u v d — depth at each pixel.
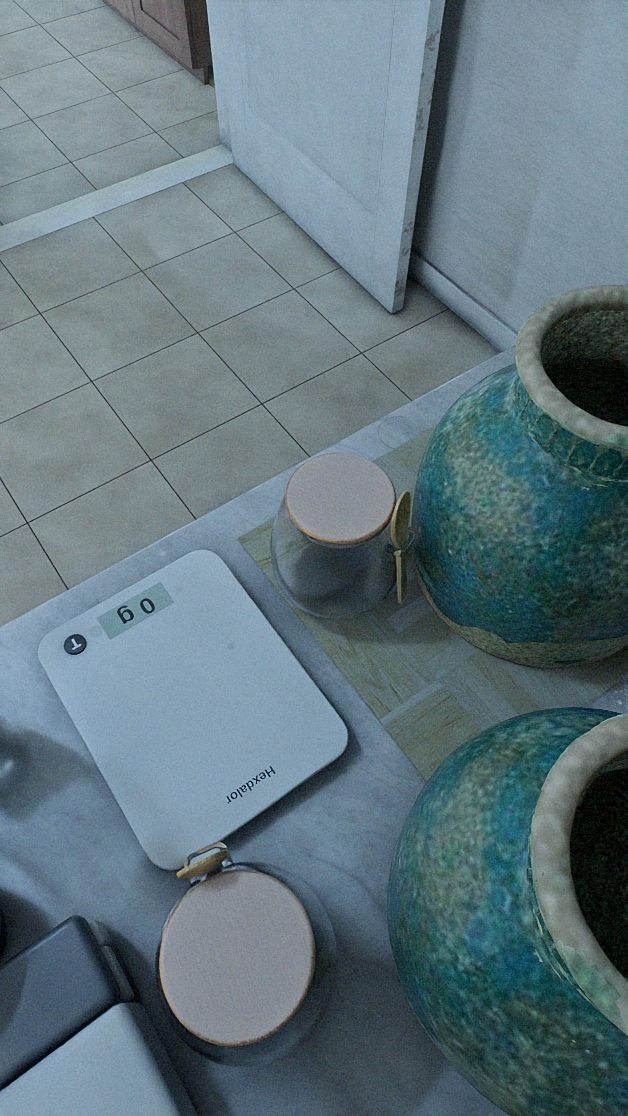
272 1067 0.450
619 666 0.589
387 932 0.489
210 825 0.508
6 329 2.042
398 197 1.791
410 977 0.395
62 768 0.546
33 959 0.428
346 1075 0.448
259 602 0.620
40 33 2.949
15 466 1.788
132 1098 0.392
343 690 0.579
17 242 2.245
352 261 2.113
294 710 0.551
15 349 2.001
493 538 0.491
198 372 1.957
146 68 2.805
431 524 0.542
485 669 0.587
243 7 1.986
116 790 0.520
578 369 0.568
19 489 1.751
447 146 1.800
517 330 1.921
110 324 2.054
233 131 2.350
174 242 2.248
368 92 1.706
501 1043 0.336
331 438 1.838
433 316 2.078
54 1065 0.400
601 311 0.478
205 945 0.377
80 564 1.642
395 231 1.867
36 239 2.253
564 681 0.582
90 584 0.629
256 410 1.887
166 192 2.384
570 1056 0.317
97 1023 0.411
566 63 1.429
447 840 0.378
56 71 2.791
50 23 2.995
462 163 1.787
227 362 1.978
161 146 2.525
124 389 1.924
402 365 1.974
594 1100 0.319
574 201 1.574
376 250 1.981
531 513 0.472
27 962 0.427
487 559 0.500
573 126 1.485
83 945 0.432
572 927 0.280
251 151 2.312
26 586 1.612
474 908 0.349
